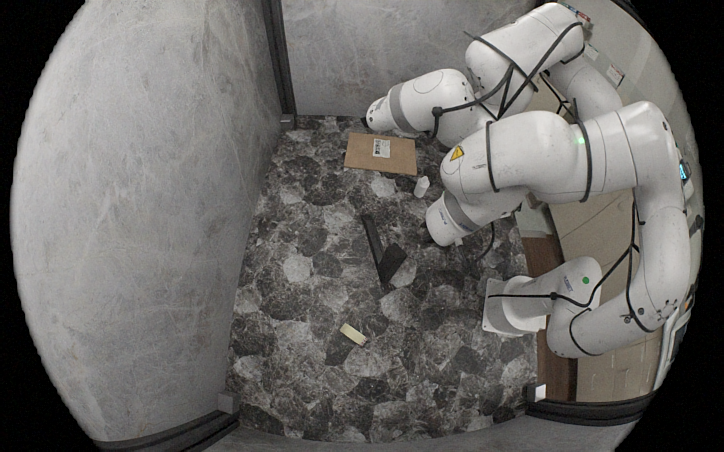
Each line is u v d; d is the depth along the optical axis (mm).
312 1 423
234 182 455
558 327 218
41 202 61
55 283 74
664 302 58
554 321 238
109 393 100
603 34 816
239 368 395
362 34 509
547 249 1454
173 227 271
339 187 621
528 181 186
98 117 120
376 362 423
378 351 434
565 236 1310
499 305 422
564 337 197
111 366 122
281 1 415
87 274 120
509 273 522
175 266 275
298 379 397
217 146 372
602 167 133
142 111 183
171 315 254
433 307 482
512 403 361
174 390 219
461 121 264
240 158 471
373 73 618
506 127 194
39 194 58
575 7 984
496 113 268
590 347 153
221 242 414
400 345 441
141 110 180
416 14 444
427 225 363
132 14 103
